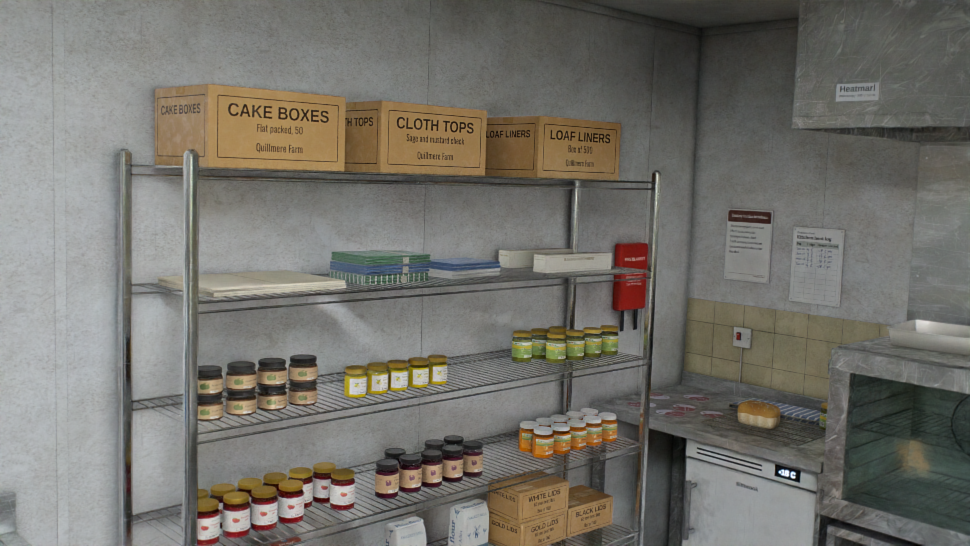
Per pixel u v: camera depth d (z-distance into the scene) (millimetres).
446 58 3303
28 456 2483
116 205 2577
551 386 3825
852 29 2825
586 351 3464
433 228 3335
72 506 2573
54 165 2458
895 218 3684
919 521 2983
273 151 2468
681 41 4189
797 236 3977
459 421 3504
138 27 2573
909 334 3188
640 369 4207
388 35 3129
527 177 3034
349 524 3207
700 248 4335
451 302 3423
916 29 2690
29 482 2491
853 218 3806
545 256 3264
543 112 3649
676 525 4422
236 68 2776
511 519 3359
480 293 3515
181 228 2708
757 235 4113
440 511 3481
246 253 2854
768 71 4050
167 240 2683
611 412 3909
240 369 2484
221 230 2792
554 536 3460
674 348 4367
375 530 3285
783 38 3994
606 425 3541
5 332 2417
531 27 3565
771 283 4082
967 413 3385
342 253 2834
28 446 2481
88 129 2509
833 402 3172
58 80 2445
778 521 3431
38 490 2508
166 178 2665
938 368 2919
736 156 4180
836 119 2868
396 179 3206
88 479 2595
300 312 3000
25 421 2470
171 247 2693
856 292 3810
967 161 3481
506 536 3387
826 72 2889
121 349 2586
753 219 4124
